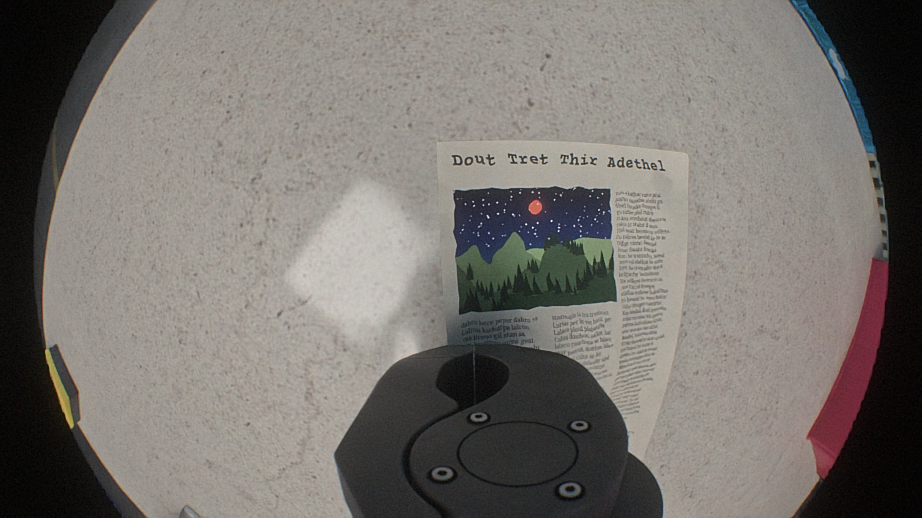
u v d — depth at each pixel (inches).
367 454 2.63
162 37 6.76
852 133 8.44
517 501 2.06
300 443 7.98
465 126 7.60
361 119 7.45
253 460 7.96
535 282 7.52
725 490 9.14
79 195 6.91
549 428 2.97
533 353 5.16
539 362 4.59
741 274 8.31
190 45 6.91
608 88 7.69
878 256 9.34
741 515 9.56
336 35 7.23
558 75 7.60
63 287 7.05
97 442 7.58
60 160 30.68
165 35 6.76
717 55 7.76
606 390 7.60
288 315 7.71
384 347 7.89
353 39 7.27
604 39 7.58
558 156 7.72
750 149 8.04
